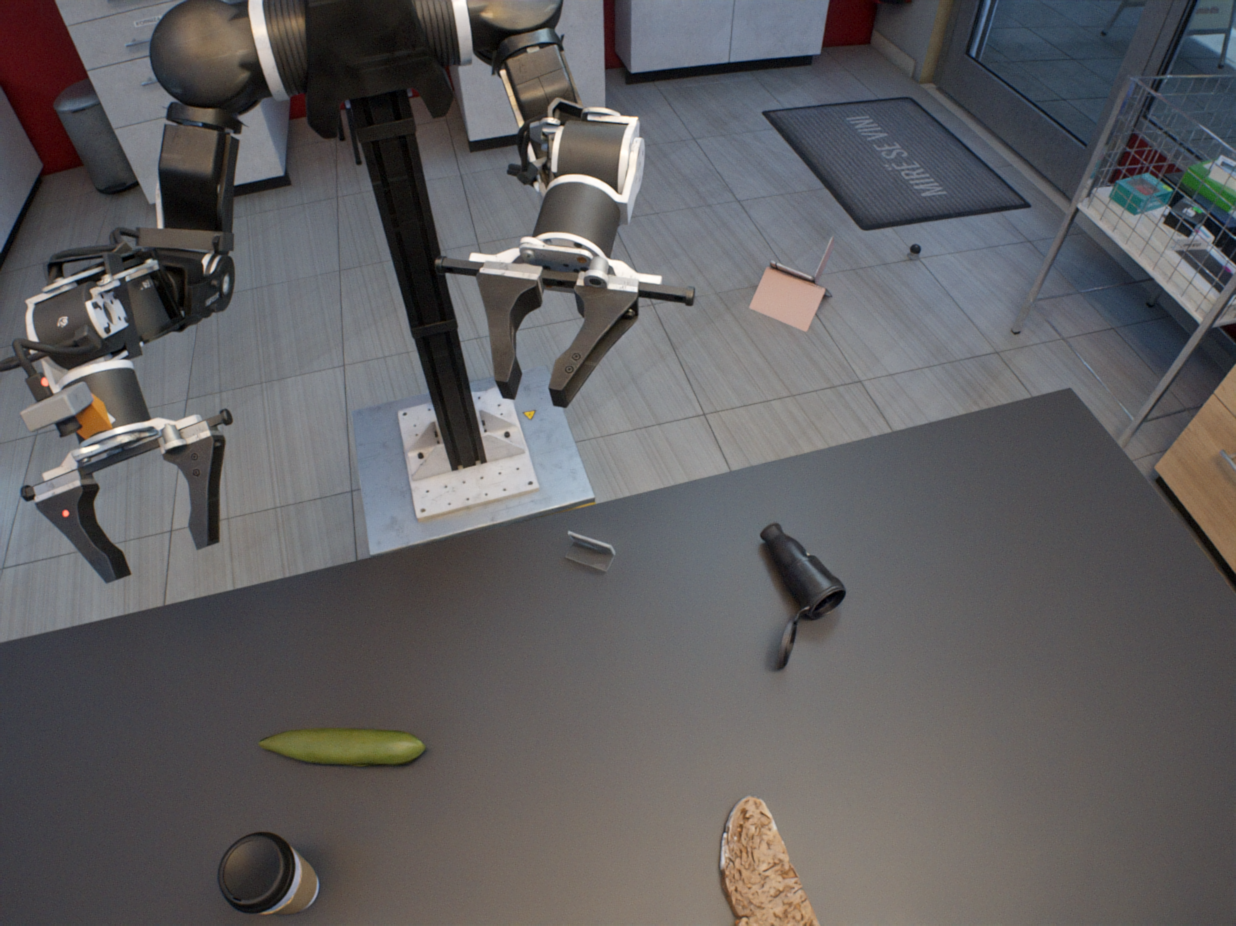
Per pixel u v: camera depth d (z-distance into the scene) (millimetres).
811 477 944
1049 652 788
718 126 2893
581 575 863
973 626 811
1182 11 1911
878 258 2355
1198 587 829
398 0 658
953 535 886
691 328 2152
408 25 679
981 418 1002
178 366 2100
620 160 516
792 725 749
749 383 2014
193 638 815
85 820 686
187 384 2053
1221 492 1528
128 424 531
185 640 813
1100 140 1642
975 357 2073
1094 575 846
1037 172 2700
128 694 772
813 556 824
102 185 2697
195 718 757
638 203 2554
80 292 519
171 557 1697
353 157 2803
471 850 679
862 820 688
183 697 771
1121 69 2196
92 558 535
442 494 1206
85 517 543
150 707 763
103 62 2110
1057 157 2586
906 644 801
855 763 723
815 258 2353
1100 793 690
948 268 2324
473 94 2557
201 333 2187
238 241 2480
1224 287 1426
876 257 2358
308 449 1896
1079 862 651
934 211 2516
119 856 666
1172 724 728
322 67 683
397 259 903
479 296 2256
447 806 705
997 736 733
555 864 671
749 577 857
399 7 663
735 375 2033
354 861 672
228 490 1818
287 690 778
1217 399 1494
